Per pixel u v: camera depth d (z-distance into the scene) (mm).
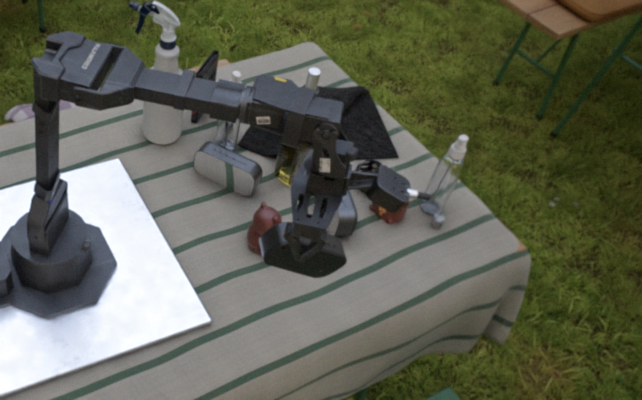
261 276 1265
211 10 3097
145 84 898
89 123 1512
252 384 1133
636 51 3143
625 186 2566
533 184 2551
